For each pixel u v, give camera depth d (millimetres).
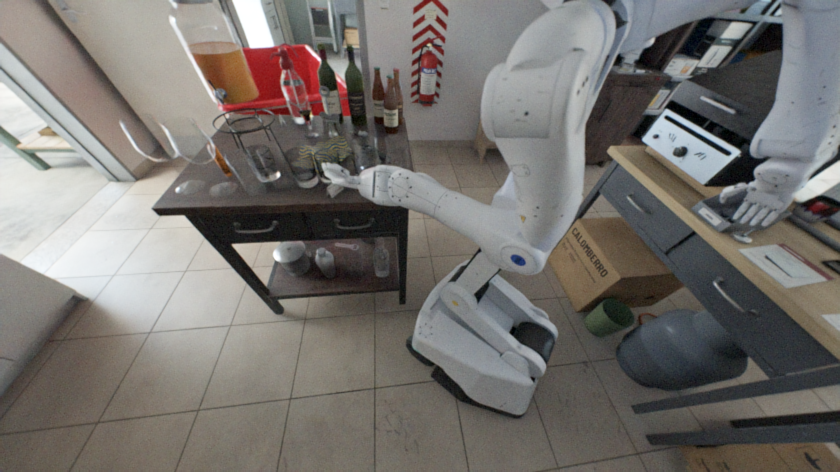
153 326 1363
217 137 1025
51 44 1606
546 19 277
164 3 1661
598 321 1418
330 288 1341
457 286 992
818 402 1340
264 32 3747
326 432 1118
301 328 1408
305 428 1122
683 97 993
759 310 804
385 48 2082
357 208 845
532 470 1082
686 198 1004
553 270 1786
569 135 282
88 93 1795
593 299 1444
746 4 440
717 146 928
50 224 1759
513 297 1065
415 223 2009
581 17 277
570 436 1169
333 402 1193
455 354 1013
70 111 1686
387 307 1525
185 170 873
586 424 1204
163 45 1802
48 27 1596
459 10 1955
